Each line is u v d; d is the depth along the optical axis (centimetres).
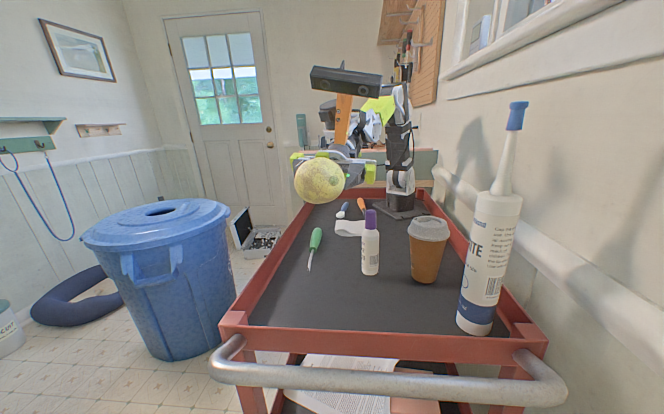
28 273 159.9
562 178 36.7
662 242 24.3
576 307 33.7
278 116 244.6
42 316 147.0
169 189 274.6
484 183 60.8
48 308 148.0
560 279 34.6
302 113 241.5
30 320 159.1
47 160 165.8
